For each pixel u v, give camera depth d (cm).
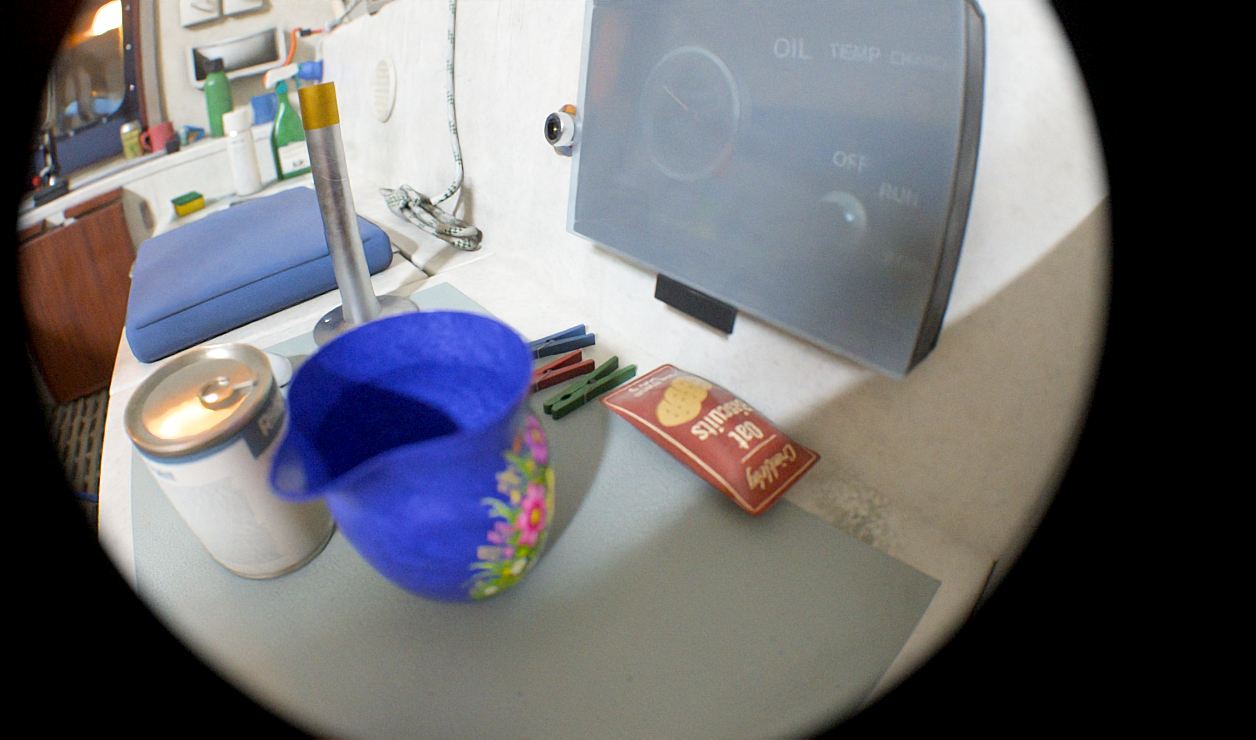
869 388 24.3
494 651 17.8
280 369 36.0
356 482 13.1
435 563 15.9
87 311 85.8
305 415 17.6
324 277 51.5
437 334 22.8
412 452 14.0
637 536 23.7
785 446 25.2
